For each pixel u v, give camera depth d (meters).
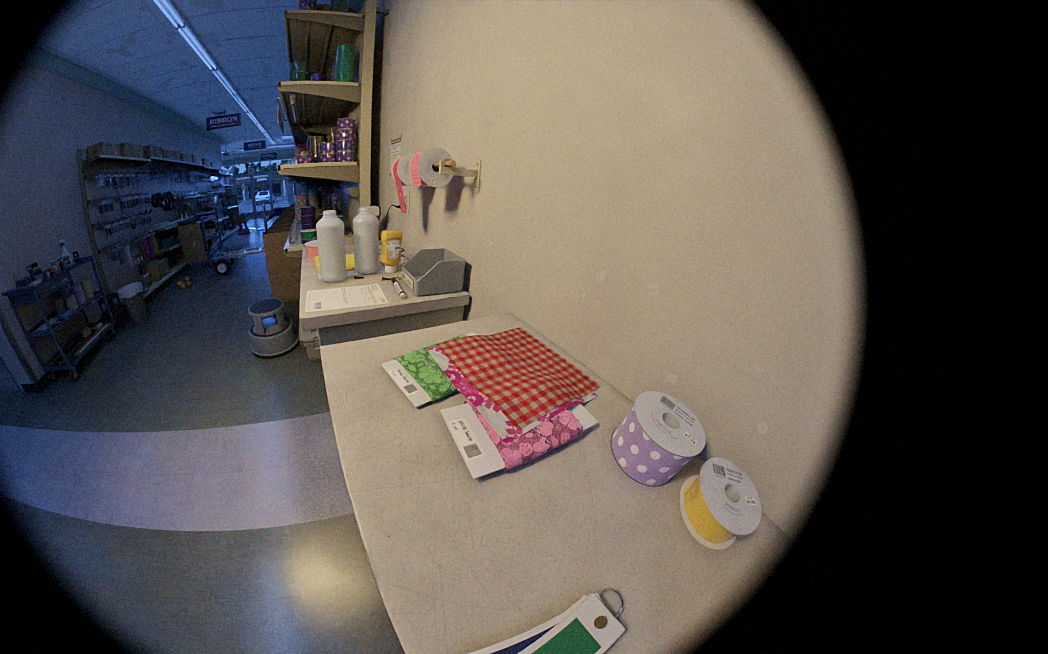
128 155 1.821
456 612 0.108
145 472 0.721
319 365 1.704
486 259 0.659
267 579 0.506
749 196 0.125
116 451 0.738
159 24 0.882
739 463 0.126
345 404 0.328
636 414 0.215
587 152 0.332
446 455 0.261
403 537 0.174
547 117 0.383
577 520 0.169
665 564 0.092
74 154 1.092
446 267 0.694
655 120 0.209
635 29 0.163
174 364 1.501
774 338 0.112
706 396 0.195
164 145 2.994
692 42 0.105
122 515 0.476
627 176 0.280
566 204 0.401
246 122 5.040
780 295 0.105
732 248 0.160
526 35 0.343
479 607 0.110
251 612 0.371
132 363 1.398
